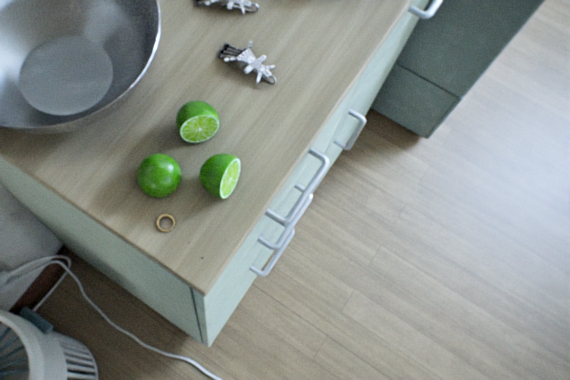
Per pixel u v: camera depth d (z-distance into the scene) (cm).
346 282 147.5
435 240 152.2
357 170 159.3
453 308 145.7
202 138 65.8
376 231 152.8
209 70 70.1
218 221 62.8
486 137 163.9
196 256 61.3
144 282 91.9
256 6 72.5
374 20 73.3
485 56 122.6
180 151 65.9
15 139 66.0
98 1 69.0
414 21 110.1
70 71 69.3
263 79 69.7
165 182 61.4
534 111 167.4
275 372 139.0
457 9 116.8
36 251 129.7
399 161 160.5
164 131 66.8
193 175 64.8
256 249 91.4
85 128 66.8
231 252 61.6
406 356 141.1
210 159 61.1
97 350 140.1
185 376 138.2
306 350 141.1
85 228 77.4
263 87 69.3
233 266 73.7
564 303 146.7
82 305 144.0
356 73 70.3
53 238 133.8
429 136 158.0
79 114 66.5
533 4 105.4
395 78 146.3
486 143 163.2
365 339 142.4
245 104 68.4
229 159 60.6
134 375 138.1
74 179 64.4
